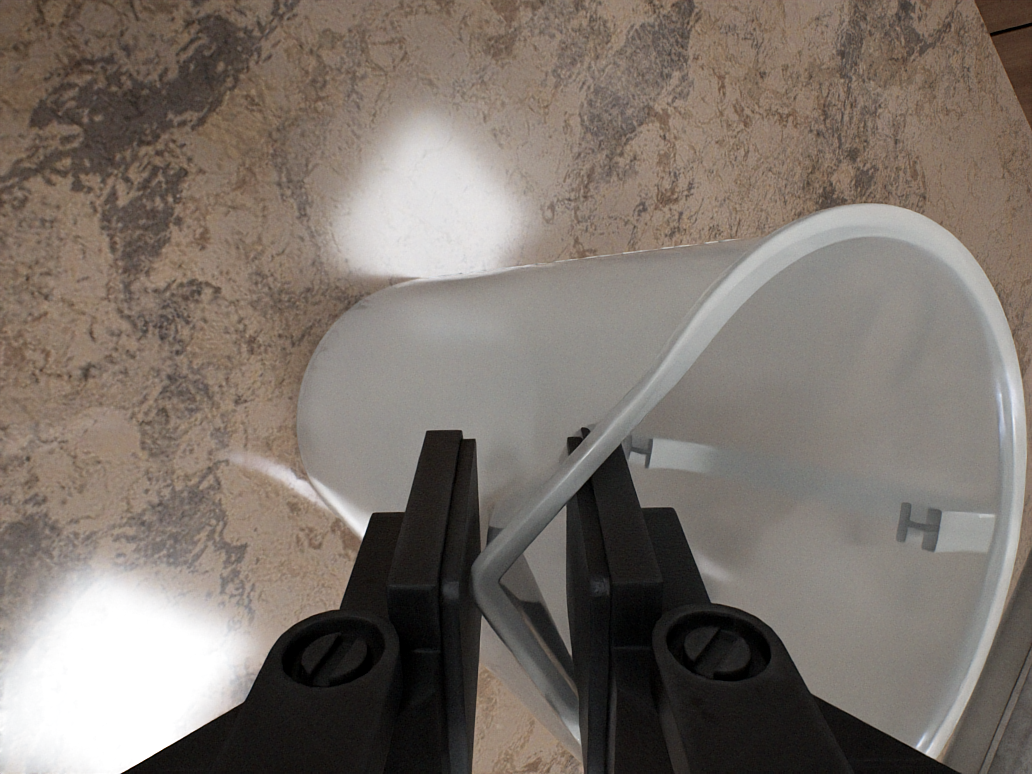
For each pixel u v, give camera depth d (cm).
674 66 30.8
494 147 26.7
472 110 26.1
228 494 23.2
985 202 45.3
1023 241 48.5
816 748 5.8
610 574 7.5
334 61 23.3
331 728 6.0
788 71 34.5
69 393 20.6
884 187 39.6
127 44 20.3
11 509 20.2
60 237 20.0
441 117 25.5
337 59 23.4
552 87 27.7
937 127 41.6
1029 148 47.4
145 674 22.6
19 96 19.2
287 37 22.5
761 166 34.3
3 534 20.2
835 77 36.3
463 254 26.6
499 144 26.8
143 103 20.7
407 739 7.0
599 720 8.2
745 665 6.7
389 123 24.5
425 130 25.2
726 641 7.1
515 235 27.7
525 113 27.3
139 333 21.3
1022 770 189.3
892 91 38.9
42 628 20.9
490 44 26.1
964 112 42.8
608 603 7.6
